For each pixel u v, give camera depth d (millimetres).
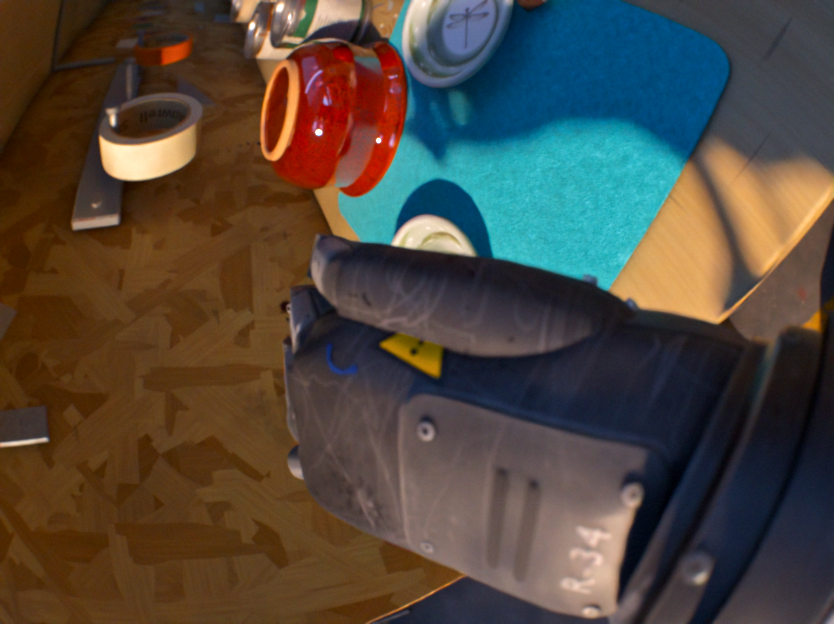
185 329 277
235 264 334
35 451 166
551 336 58
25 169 273
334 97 255
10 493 138
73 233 271
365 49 278
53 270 242
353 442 73
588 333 56
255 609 183
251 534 213
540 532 51
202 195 366
